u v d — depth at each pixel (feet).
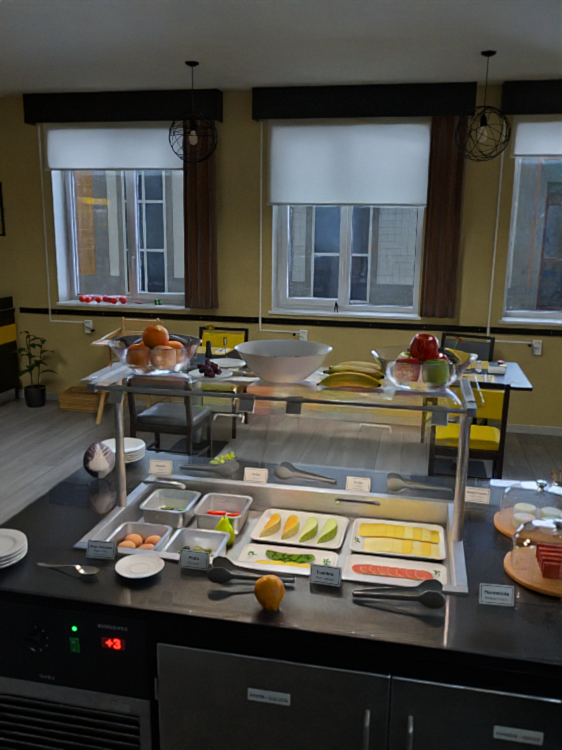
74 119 19.575
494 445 13.656
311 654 4.998
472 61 15.130
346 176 18.812
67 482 7.581
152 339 6.325
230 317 20.410
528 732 4.752
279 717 5.148
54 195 20.842
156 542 6.526
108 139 19.965
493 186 18.181
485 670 4.743
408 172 18.458
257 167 19.346
